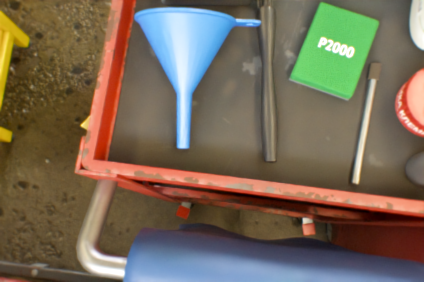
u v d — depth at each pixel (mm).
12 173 1296
